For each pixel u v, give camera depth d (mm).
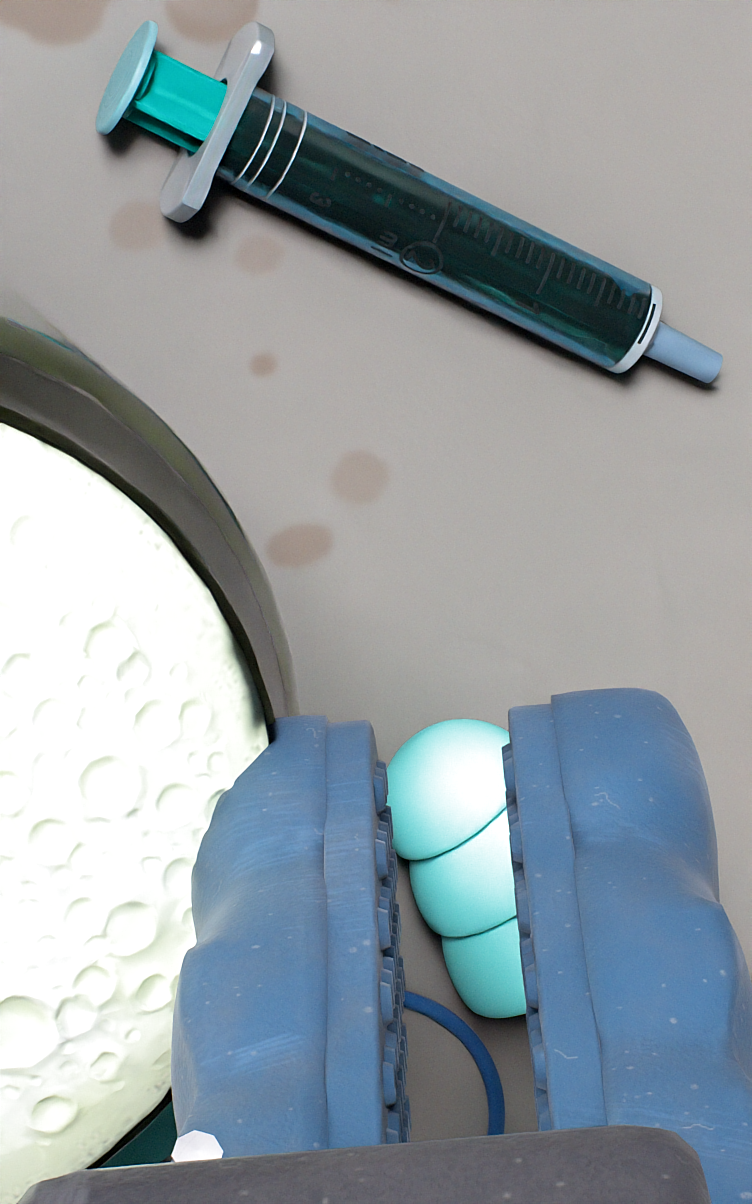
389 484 354
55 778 207
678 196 355
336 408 350
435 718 362
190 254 342
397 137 345
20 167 336
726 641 368
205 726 212
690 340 351
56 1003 211
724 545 366
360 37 341
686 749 217
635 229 354
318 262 346
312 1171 129
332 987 192
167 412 346
